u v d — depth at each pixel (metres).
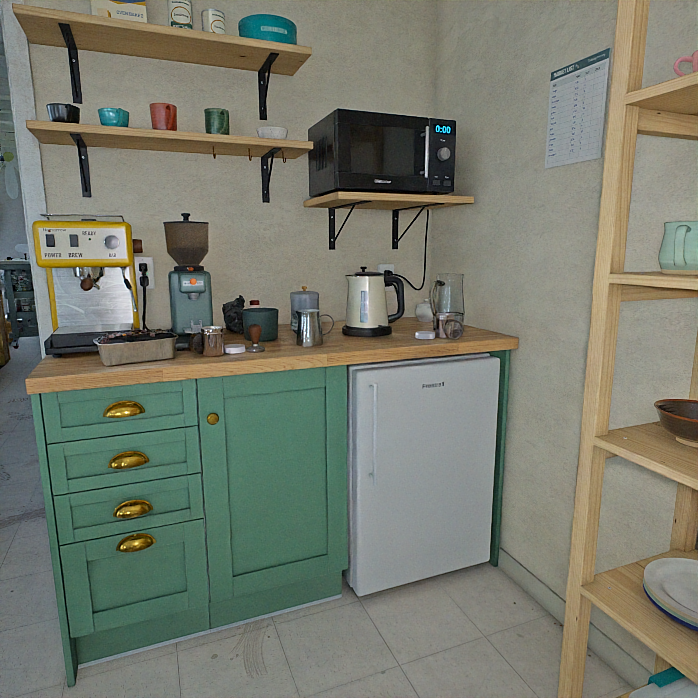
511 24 1.707
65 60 1.665
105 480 1.385
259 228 1.991
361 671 1.498
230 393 1.472
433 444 1.755
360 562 1.728
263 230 1.998
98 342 1.376
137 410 1.366
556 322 1.618
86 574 1.409
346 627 1.671
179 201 1.867
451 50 2.032
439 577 1.922
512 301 1.805
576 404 1.566
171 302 1.643
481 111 1.887
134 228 1.827
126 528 1.428
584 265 1.499
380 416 1.657
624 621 1.007
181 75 1.798
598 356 1.018
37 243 1.407
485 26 1.830
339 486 1.660
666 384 1.287
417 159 1.773
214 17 1.683
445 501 1.818
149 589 1.492
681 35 1.188
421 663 1.526
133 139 1.617
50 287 1.562
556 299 1.611
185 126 1.831
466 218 2.022
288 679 1.471
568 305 1.567
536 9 1.599
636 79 0.921
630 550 1.423
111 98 1.731
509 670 1.500
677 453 0.956
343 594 1.830
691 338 1.219
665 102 0.908
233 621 1.675
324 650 1.576
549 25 1.555
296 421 1.572
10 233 8.226
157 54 1.715
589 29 1.422
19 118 1.636
